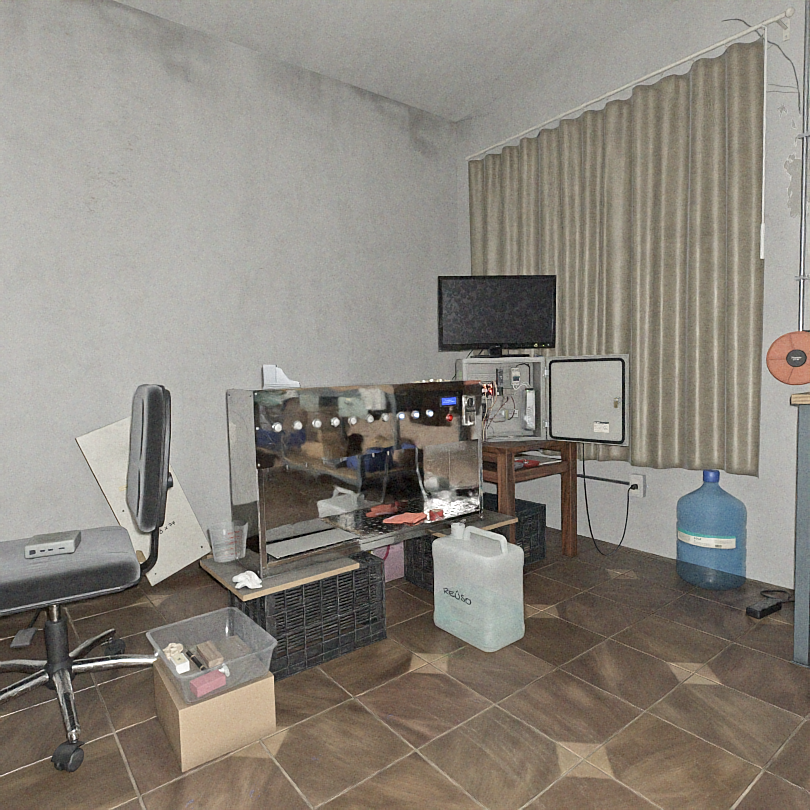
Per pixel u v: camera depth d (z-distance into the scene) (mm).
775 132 2227
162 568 2508
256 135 2811
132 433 1740
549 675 1691
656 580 2409
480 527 2229
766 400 2312
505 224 3228
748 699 1546
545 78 3078
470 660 1790
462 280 2628
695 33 2444
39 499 2290
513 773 1287
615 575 2477
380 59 2901
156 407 1502
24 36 2202
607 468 2921
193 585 2488
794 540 2263
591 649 1839
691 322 2414
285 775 1303
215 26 2590
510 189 3207
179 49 2566
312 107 3000
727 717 1470
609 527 2933
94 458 2373
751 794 1207
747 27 2283
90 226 2368
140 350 2509
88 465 2396
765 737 1388
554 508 3210
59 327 2312
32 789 1276
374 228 3281
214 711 1358
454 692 1615
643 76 2538
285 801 1221
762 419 2328
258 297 2848
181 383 2626
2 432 2204
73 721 1361
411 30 2659
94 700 1621
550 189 2991
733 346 2280
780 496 2293
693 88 2356
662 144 2483
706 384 2408
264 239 2857
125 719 1527
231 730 1385
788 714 1476
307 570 1796
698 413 2415
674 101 2457
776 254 2251
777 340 2154
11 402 2219
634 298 2606
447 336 2654
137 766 1342
